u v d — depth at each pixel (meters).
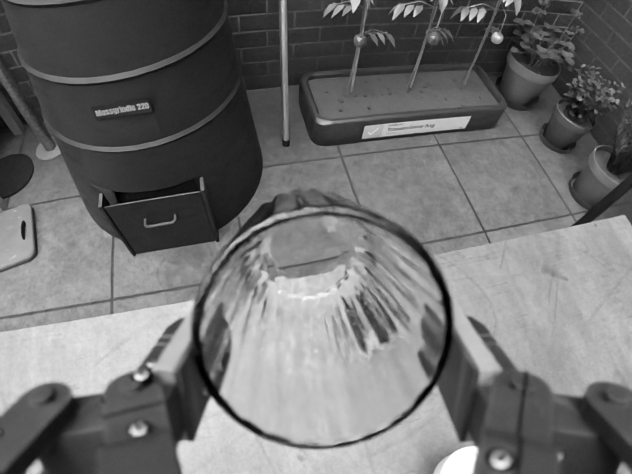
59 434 0.066
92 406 0.075
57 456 0.067
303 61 1.639
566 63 1.521
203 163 1.082
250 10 1.375
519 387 0.070
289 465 0.362
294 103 1.680
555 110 1.569
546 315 0.466
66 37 0.683
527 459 0.050
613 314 0.473
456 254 0.502
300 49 1.582
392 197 1.451
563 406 0.072
